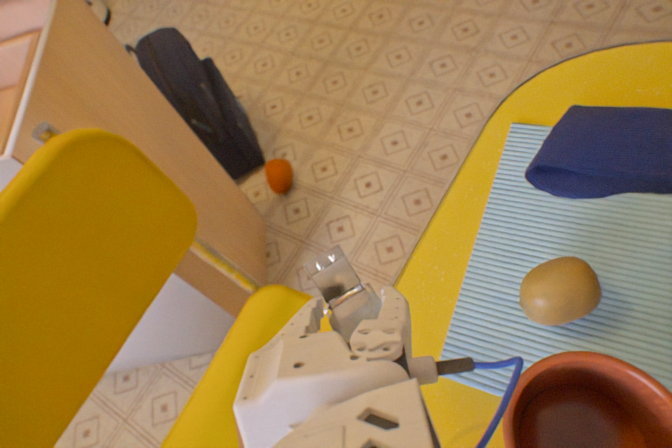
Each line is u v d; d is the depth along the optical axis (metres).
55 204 0.495
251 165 1.492
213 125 1.316
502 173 0.411
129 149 0.542
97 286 0.548
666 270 0.339
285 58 1.752
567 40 1.420
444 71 1.503
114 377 1.329
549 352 0.335
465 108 1.412
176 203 0.602
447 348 0.356
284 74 1.713
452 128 1.392
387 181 1.372
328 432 0.160
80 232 0.520
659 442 0.262
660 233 0.351
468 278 0.376
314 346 0.193
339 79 1.621
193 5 2.089
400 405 0.160
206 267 1.018
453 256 0.392
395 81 1.543
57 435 0.553
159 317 1.054
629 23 1.384
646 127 0.386
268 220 1.430
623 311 0.334
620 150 0.383
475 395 0.339
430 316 0.374
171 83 1.234
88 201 0.519
